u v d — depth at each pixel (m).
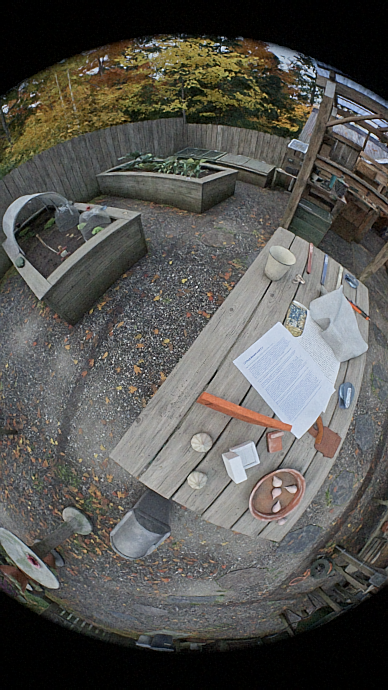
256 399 0.435
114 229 1.187
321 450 0.368
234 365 0.468
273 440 0.377
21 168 0.865
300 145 1.450
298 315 0.523
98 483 0.956
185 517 0.885
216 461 0.379
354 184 0.636
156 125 1.860
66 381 1.245
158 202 2.181
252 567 0.611
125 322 1.433
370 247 2.191
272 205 2.298
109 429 1.129
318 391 0.435
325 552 0.531
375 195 0.555
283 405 0.426
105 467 1.013
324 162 0.662
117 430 1.129
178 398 0.438
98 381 1.257
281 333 0.501
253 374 0.458
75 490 0.907
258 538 0.770
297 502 0.297
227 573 0.598
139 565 0.640
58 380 1.242
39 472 0.922
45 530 0.652
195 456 0.385
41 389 1.202
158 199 2.125
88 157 1.647
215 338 0.496
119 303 1.505
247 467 0.349
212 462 0.378
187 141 2.679
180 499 0.339
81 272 1.179
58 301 1.128
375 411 1.098
